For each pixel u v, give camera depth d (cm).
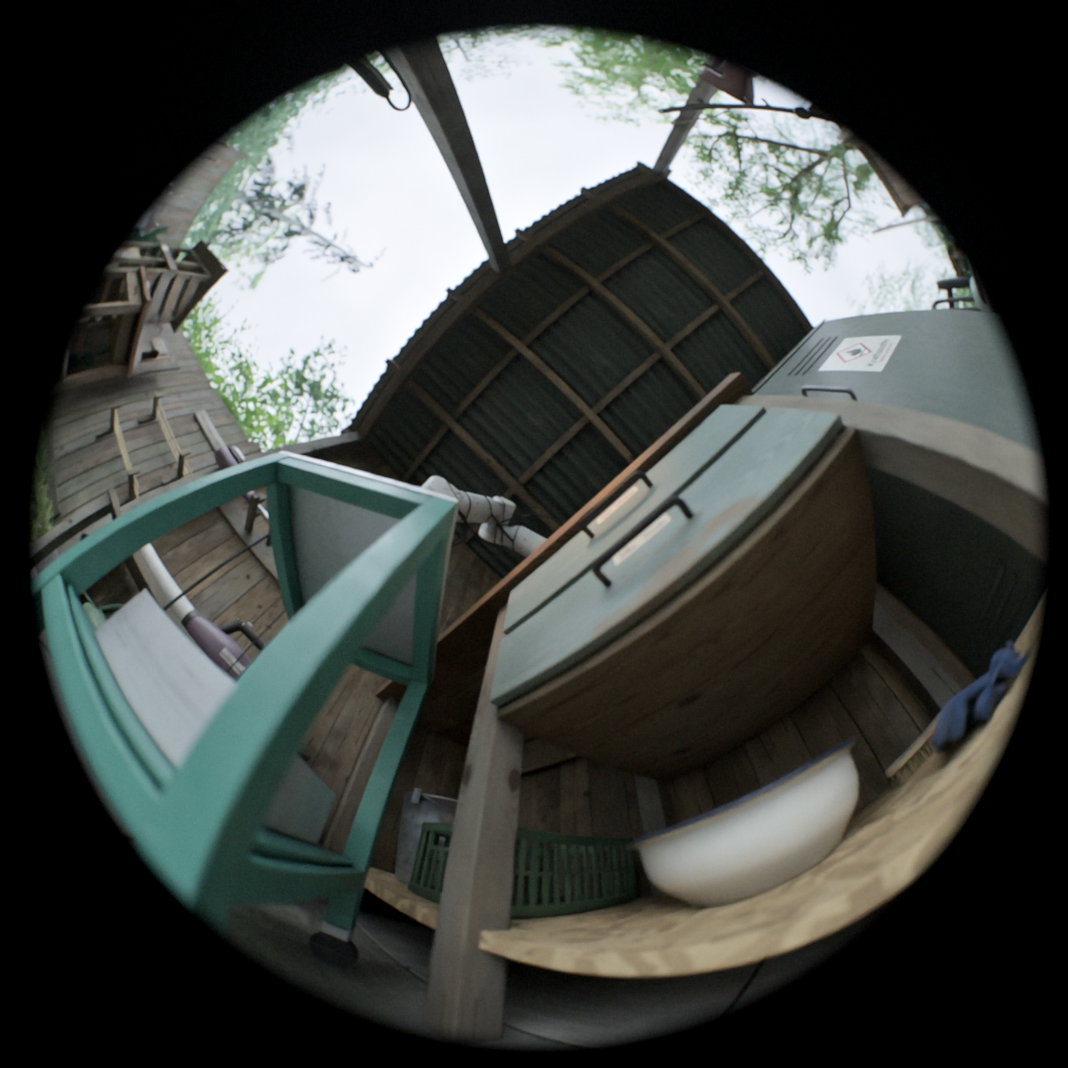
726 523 27.1
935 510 14.6
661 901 19.0
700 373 167.7
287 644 12.8
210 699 9.9
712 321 150.3
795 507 22.7
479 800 25.3
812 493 21.9
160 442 54.9
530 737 94.2
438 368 184.8
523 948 6.9
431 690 83.8
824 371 38.3
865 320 27.8
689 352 162.0
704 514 31.2
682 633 29.3
